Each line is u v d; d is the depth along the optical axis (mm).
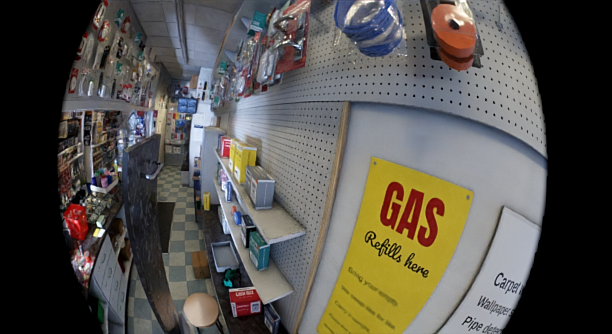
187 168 4076
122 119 3070
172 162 5157
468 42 86
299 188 632
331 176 497
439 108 241
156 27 1193
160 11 898
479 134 169
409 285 277
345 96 461
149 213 291
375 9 247
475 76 148
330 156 508
